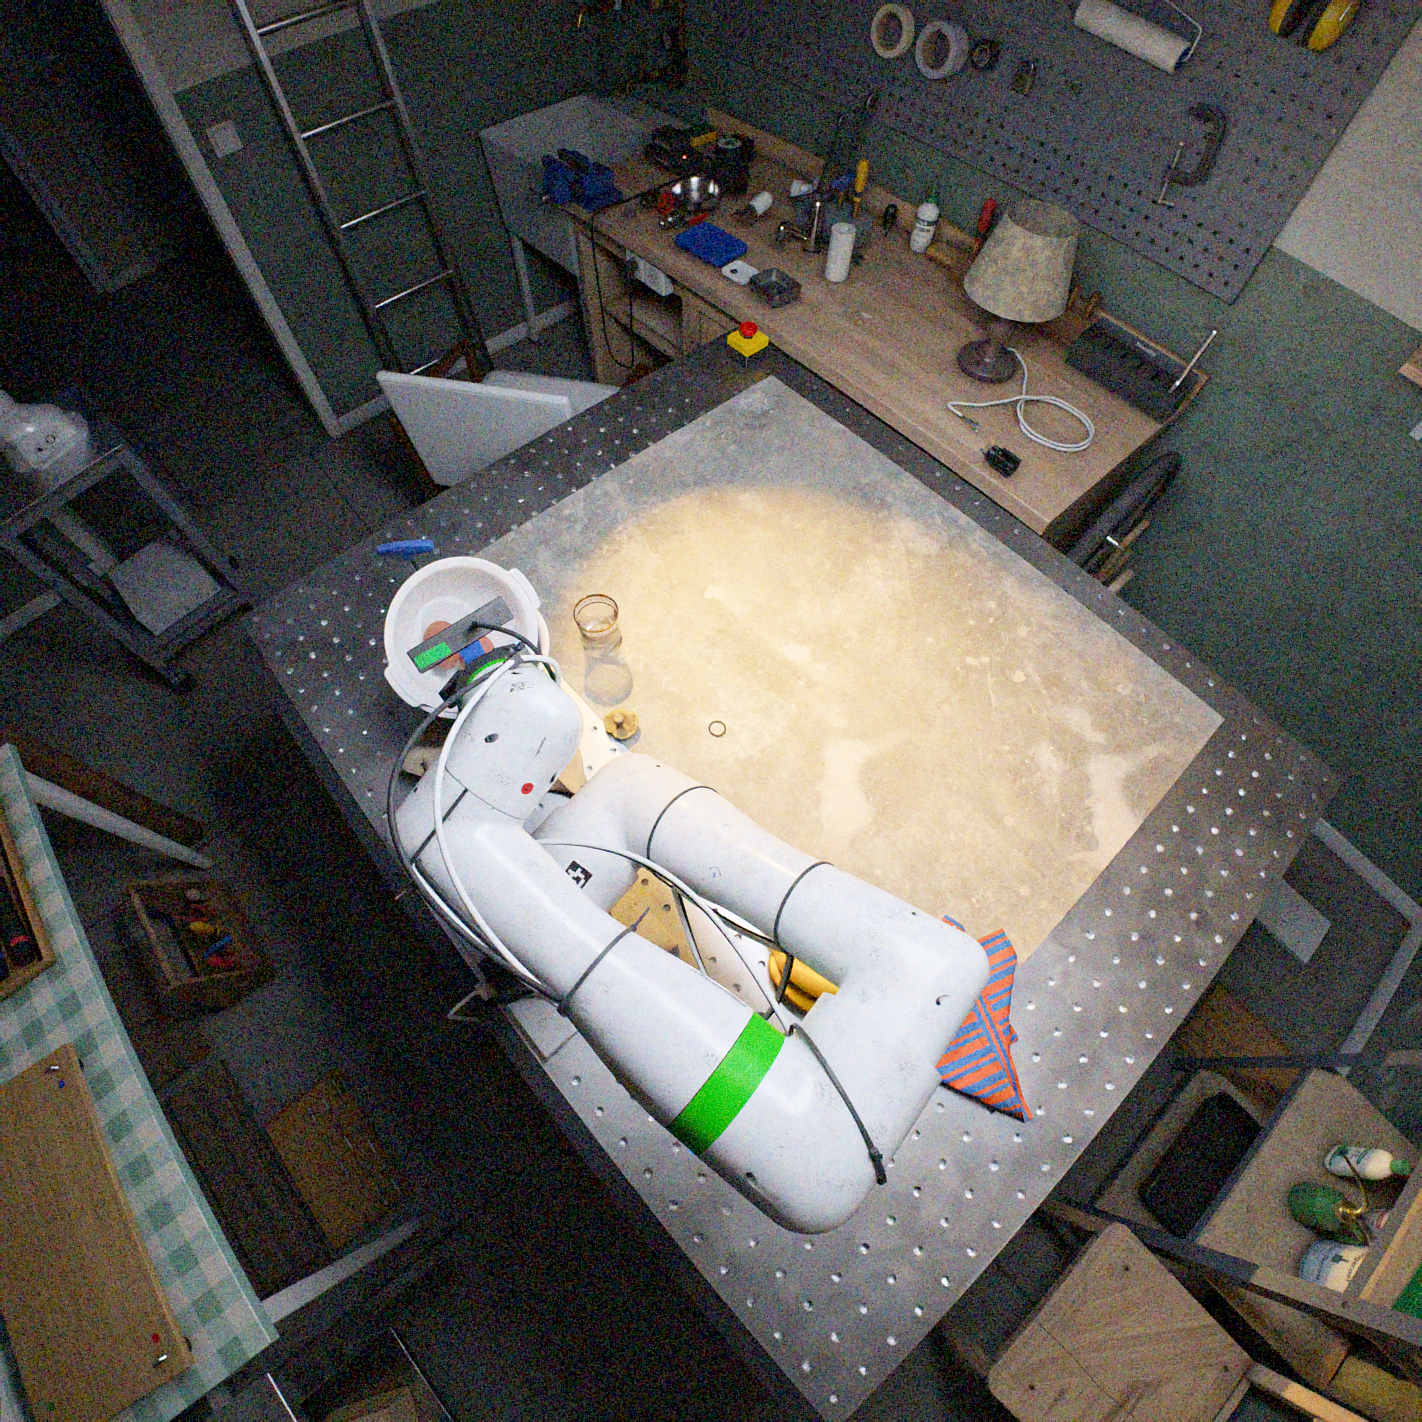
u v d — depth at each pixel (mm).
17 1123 945
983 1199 847
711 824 748
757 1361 771
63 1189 907
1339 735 1739
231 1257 928
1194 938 991
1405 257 1080
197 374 2948
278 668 1207
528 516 1358
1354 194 1084
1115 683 1185
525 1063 930
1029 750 1129
